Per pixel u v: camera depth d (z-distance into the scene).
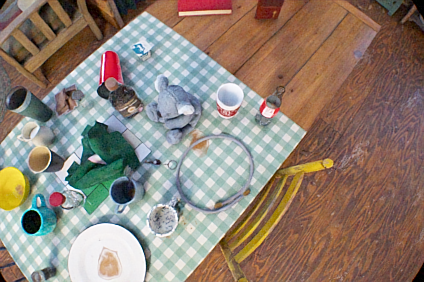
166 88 0.596
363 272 1.275
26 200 0.678
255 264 1.302
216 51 0.841
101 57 0.760
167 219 0.668
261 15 0.869
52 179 0.700
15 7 1.386
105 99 0.782
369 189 1.427
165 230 0.656
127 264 0.628
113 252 0.637
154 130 0.750
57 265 0.624
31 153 0.632
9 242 0.636
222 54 0.837
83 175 0.631
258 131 0.750
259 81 0.806
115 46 0.847
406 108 1.604
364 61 1.720
